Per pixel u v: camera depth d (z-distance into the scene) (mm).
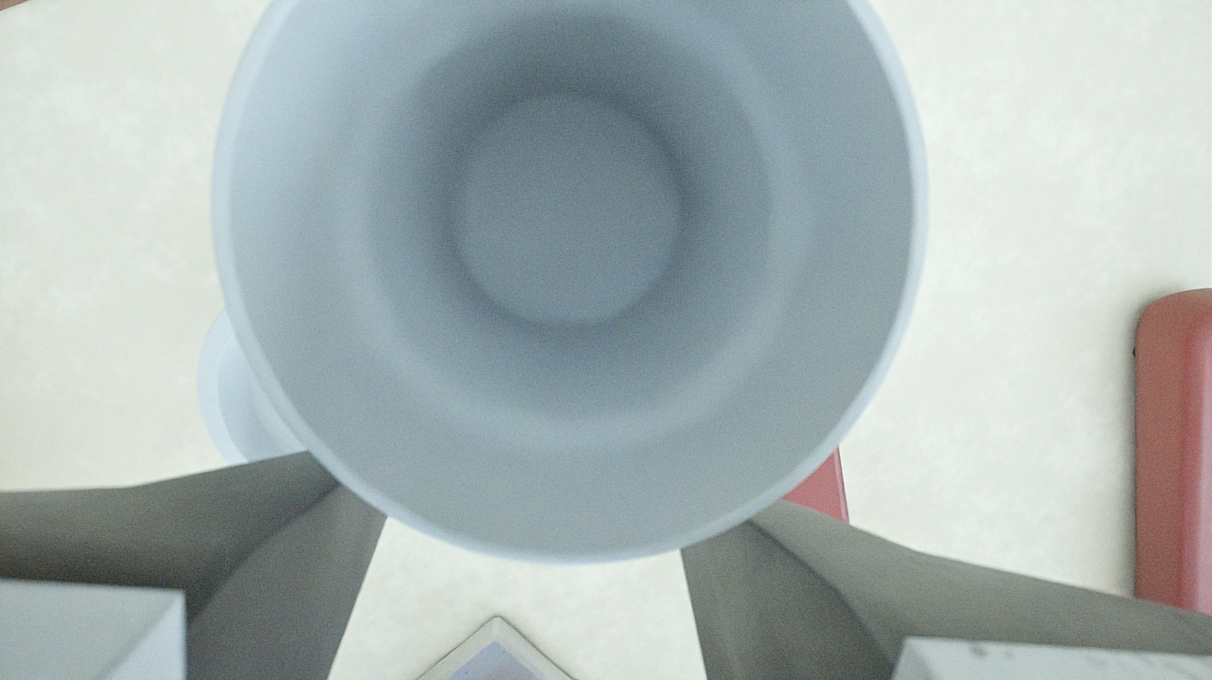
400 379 83
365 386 74
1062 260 173
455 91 98
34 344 158
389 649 188
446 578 184
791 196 84
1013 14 155
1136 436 183
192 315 159
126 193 150
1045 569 199
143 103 145
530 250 155
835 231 74
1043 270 173
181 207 152
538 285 157
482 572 184
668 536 65
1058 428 186
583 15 82
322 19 55
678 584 190
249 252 57
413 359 88
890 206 62
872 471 185
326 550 58
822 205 77
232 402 154
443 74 86
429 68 81
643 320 137
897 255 61
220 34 143
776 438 71
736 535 68
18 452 164
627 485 78
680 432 86
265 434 164
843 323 70
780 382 78
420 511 63
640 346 123
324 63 61
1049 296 175
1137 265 175
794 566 54
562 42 95
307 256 70
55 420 163
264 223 60
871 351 63
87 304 156
